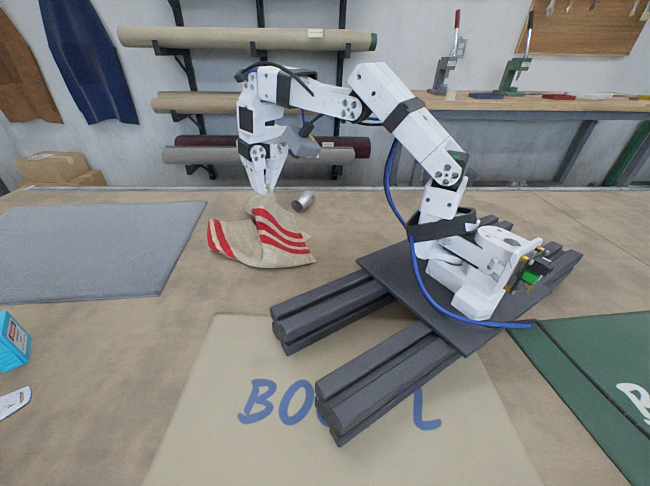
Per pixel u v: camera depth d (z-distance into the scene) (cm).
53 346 29.7
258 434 23.0
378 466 21.3
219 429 23.3
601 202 60.6
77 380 26.6
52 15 176.5
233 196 60.8
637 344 30.6
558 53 198.8
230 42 158.6
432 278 32.3
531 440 23.0
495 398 25.6
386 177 33.4
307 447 22.3
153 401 25.1
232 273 39.8
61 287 36.3
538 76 208.9
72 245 44.1
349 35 158.1
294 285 37.9
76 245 44.1
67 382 26.5
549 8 180.2
